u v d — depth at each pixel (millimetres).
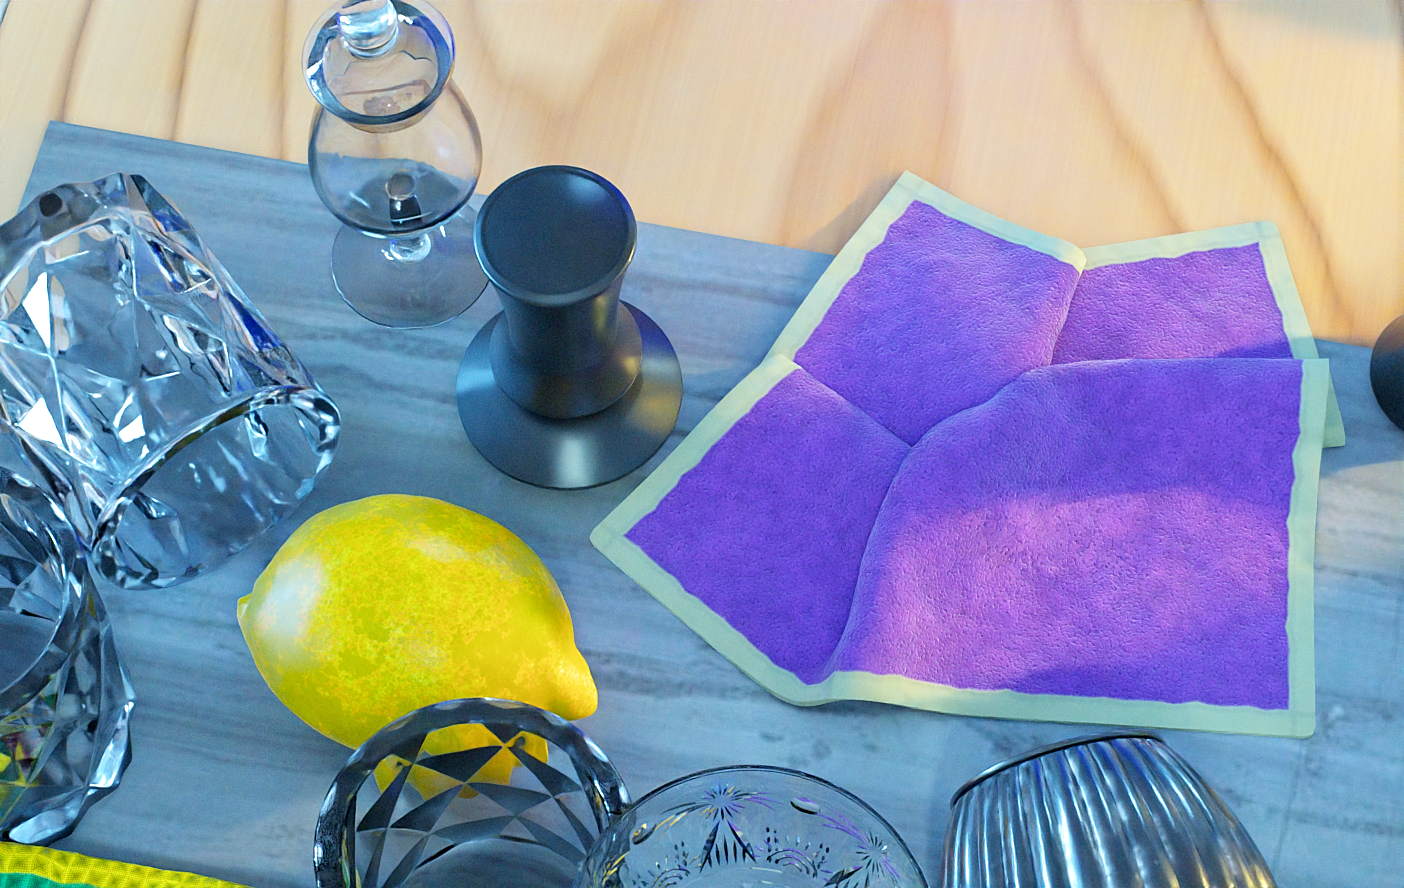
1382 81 1093
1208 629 999
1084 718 987
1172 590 1005
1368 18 1105
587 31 1108
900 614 986
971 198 1075
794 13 1110
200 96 1098
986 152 1083
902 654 983
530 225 948
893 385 1035
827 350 1045
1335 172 1077
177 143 1087
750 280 1060
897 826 974
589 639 1003
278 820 978
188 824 978
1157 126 1087
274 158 1087
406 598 932
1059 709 988
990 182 1078
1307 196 1073
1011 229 1063
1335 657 996
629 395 1019
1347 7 1107
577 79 1099
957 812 910
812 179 1079
